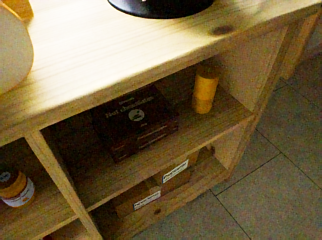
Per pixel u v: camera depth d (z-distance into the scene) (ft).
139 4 1.479
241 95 2.541
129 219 2.996
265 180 3.597
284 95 4.658
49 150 1.241
